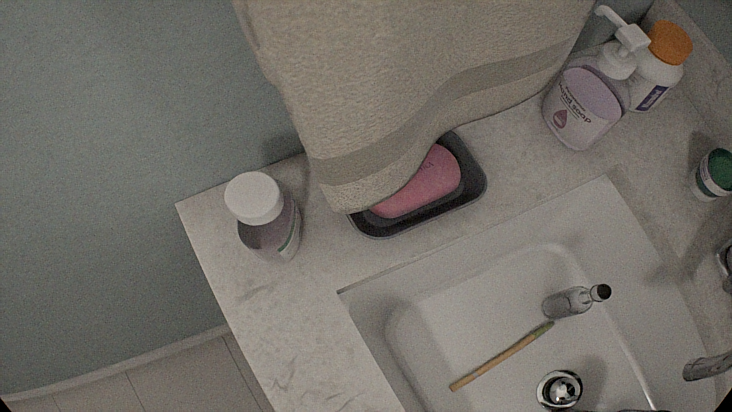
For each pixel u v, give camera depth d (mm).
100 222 424
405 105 260
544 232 586
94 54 243
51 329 644
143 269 583
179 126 348
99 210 403
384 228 437
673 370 481
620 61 356
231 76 322
